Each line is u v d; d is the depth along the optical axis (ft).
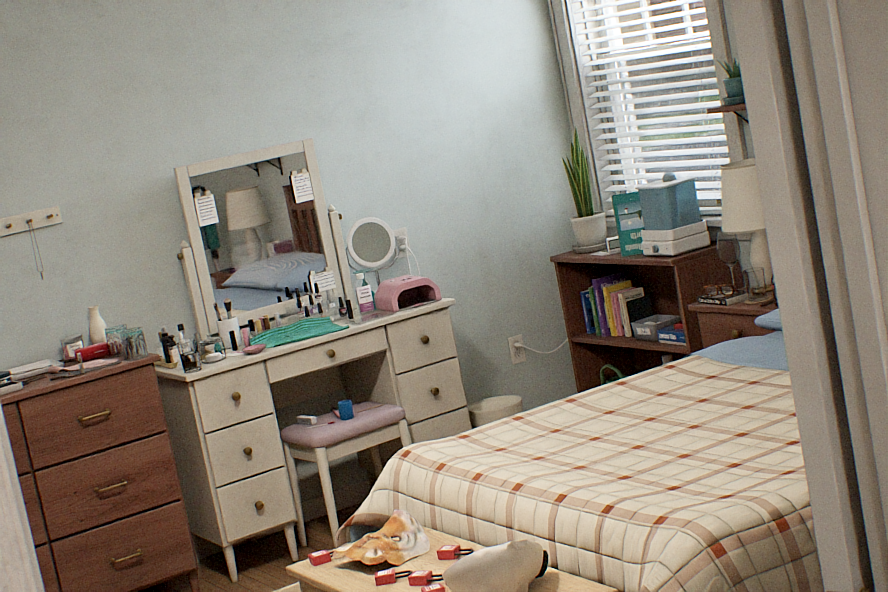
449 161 21.705
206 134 19.976
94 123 19.269
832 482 5.482
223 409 18.584
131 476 17.994
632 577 11.809
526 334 22.401
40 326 19.024
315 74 20.684
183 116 19.820
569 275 22.059
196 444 18.665
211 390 18.504
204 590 18.784
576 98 22.328
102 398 17.800
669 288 21.538
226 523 18.647
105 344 18.677
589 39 22.252
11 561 3.512
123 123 19.446
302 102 20.606
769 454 12.941
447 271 21.743
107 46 19.319
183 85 19.808
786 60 5.347
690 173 20.900
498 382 22.199
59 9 19.017
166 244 19.764
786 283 5.420
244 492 18.746
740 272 20.230
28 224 18.796
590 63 22.121
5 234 18.733
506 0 22.070
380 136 21.176
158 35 19.630
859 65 4.953
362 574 13.281
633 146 21.667
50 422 17.521
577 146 21.617
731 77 19.039
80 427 17.688
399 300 20.410
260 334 19.664
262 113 20.338
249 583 18.712
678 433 14.098
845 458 5.524
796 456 12.740
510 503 13.274
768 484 12.044
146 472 18.079
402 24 21.286
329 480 18.894
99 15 19.258
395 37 21.240
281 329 19.805
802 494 11.735
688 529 11.359
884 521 5.285
